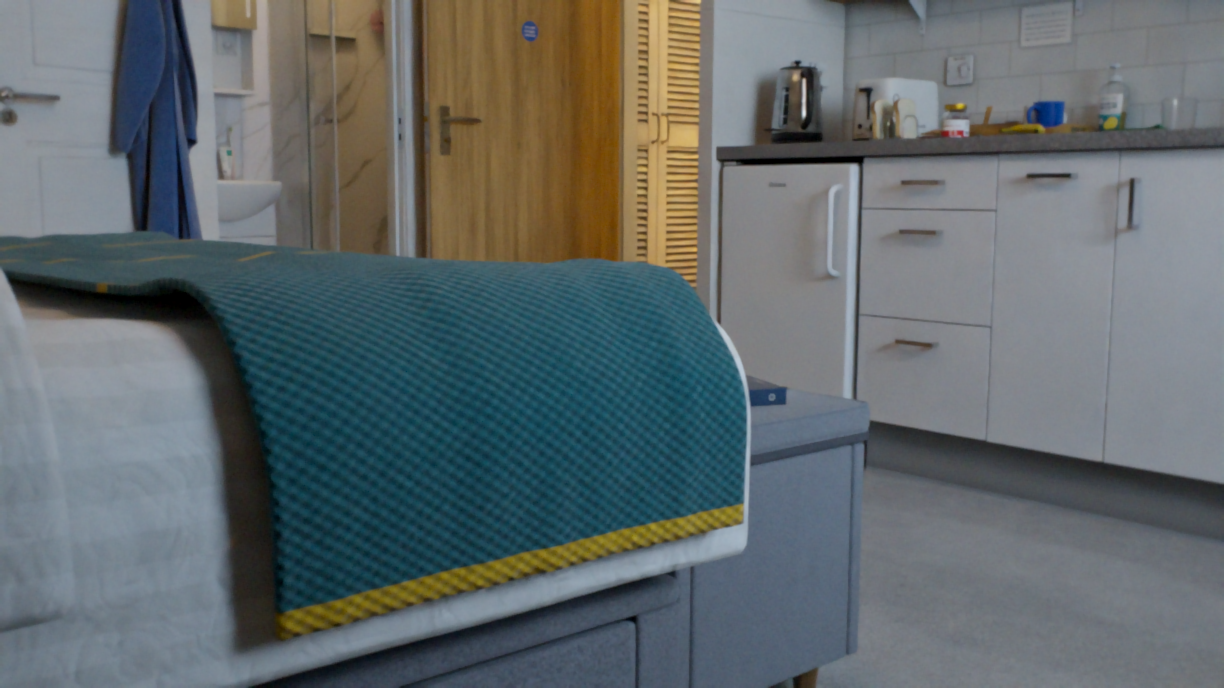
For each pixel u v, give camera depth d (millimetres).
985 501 2958
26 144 3309
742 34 3557
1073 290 2740
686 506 1160
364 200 5379
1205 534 2610
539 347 1070
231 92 4800
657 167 5457
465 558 998
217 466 884
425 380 982
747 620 1605
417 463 958
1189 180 2524
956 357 2990
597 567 1143
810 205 3281
